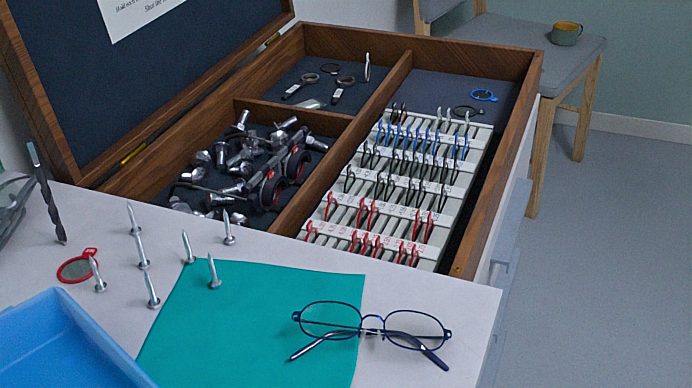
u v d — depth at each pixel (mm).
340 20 1666
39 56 710
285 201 853
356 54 1186
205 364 522
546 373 1605
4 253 644
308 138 943
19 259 635
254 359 525
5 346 513
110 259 631
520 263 1931
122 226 673
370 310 565
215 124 978
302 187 808
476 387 509
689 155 2370
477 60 1103
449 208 801
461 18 2492
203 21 976
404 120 993
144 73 869
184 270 613
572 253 1959
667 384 1567
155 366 522
